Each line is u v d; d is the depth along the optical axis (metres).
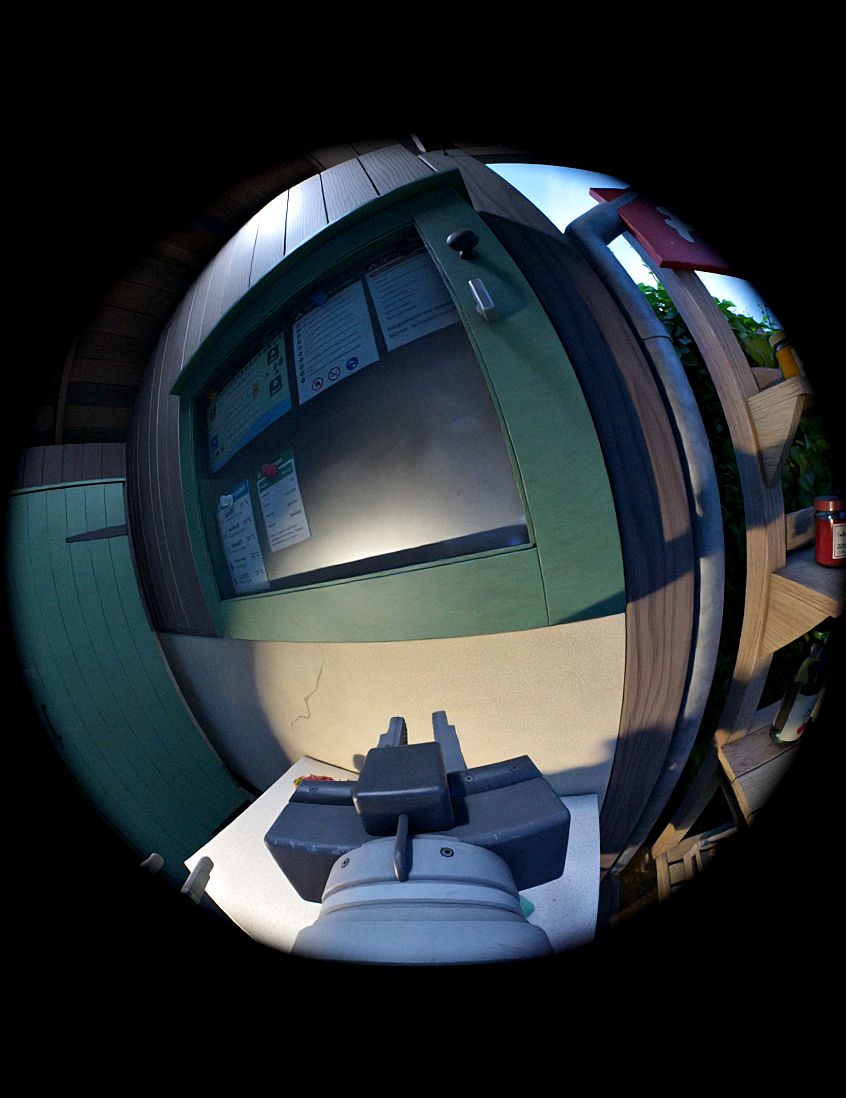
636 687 0.267
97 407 0.648
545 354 0.184
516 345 0.191
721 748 0.229
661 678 0.252
